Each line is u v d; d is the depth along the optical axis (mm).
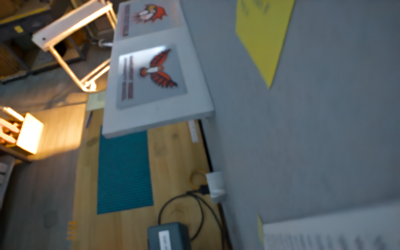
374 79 51
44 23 2103
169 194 861
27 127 1898
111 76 507
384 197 54
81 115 2178
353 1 51
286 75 104
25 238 1485
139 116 427
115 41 597
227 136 346
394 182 50
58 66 2752
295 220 123
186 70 491
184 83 467
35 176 1802
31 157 1926
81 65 2692
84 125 1100
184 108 429
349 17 54
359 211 64
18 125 1870
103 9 1663
